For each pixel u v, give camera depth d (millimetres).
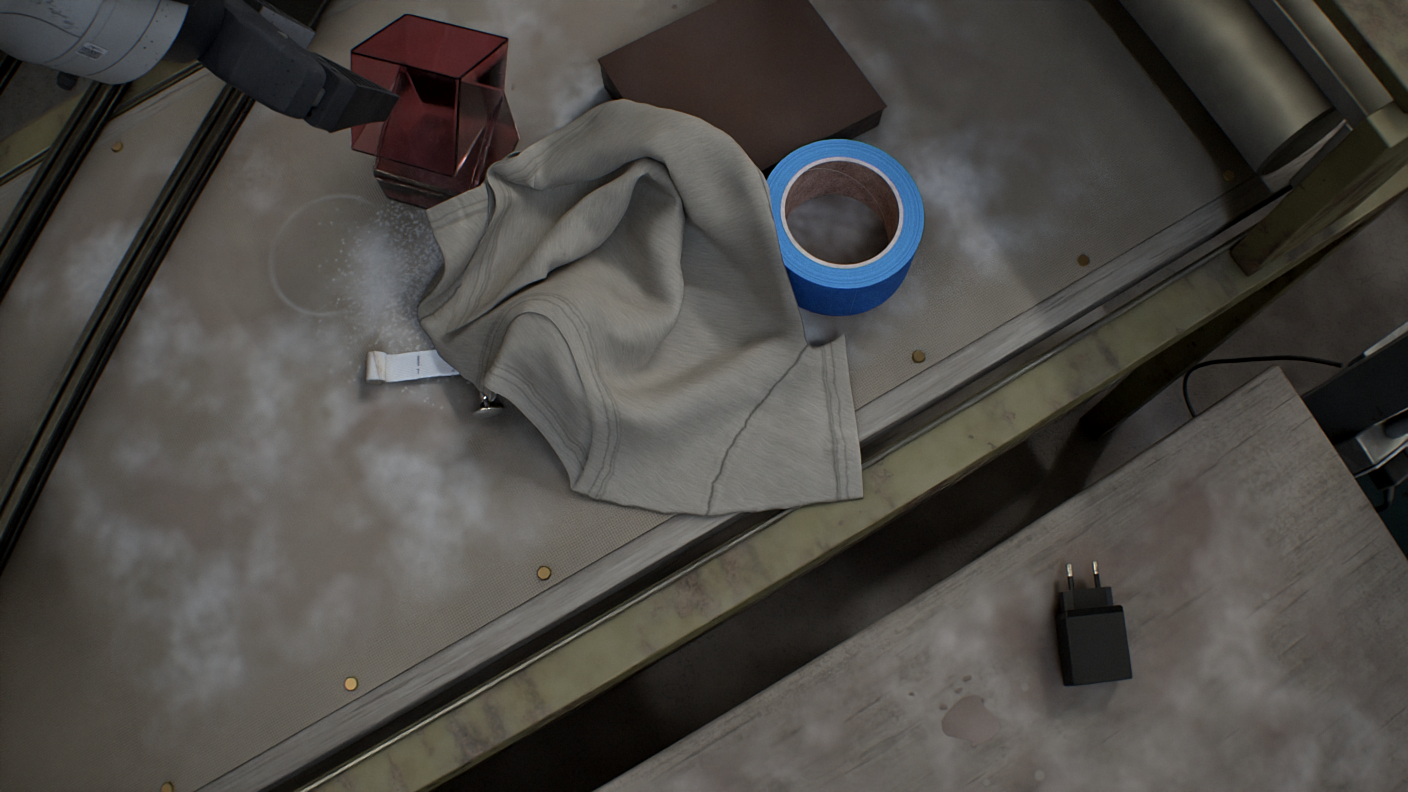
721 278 759
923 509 1556
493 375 684
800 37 780
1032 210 781
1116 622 718
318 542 709
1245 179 792
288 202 775
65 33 418
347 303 754
